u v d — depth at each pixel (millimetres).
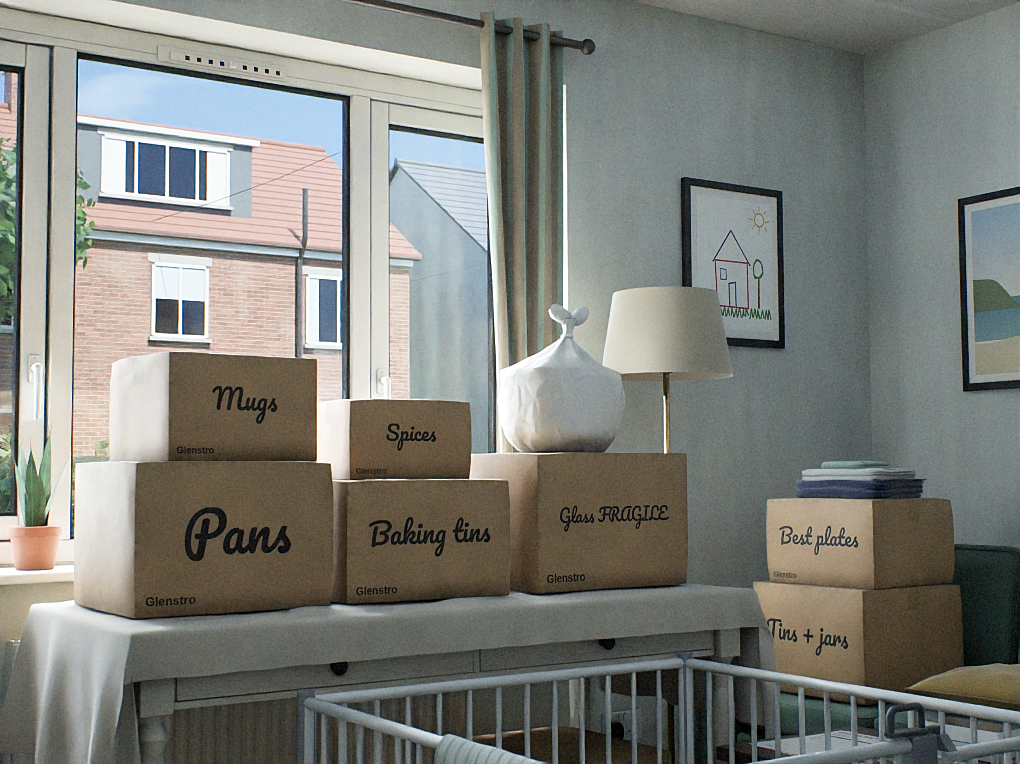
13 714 3012
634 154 4257
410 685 2720
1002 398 4327
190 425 2782
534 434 3356
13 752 3005
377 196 3971
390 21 3807
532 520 3167
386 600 2952
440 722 2746
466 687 2778
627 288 4211
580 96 4154
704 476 4337
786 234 4595
